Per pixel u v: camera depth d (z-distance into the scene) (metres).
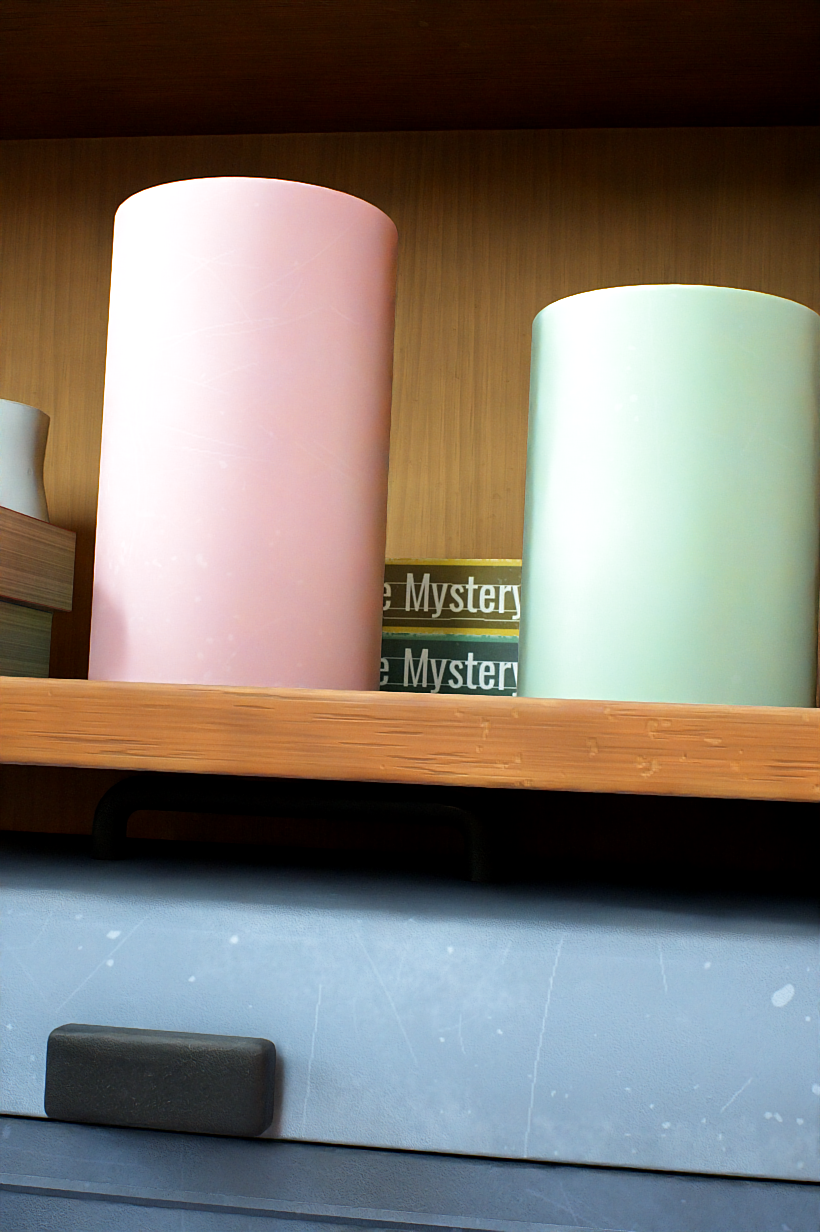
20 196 0.747
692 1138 0.346
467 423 0.706
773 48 0.615
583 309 0.398
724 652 0.382
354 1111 0.358
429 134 0.719
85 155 0.744
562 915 0.379
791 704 0.391
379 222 0.419
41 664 0.492
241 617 0.393
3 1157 0.371
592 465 0.392
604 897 0.430
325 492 0.402
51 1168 0.369
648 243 0.699
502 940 0.360
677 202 0.699
